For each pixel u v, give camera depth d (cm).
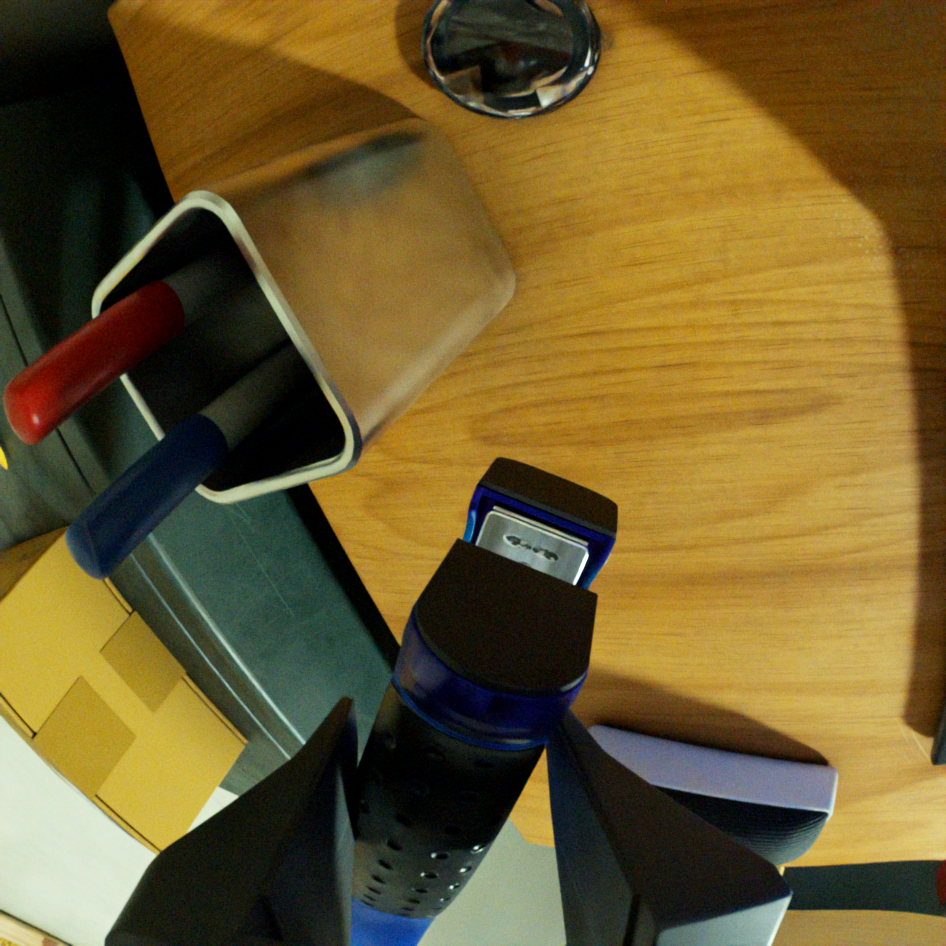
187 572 29.1
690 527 22.8
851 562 20.8
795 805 25.8
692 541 23.1
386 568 31.1
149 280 15.3
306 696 35.4
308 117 18.6
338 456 13.4
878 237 14.3
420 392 15.2
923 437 17.0
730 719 28.3
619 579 25.7
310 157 12.8
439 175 16.5
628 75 14.6
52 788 67.6
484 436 24.0
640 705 30.1
